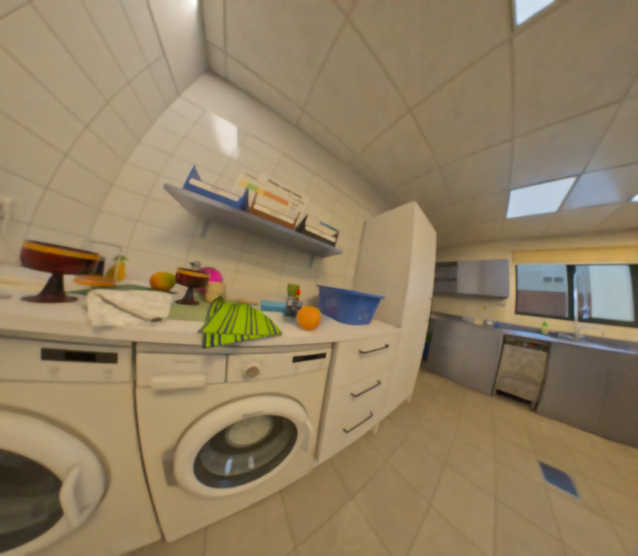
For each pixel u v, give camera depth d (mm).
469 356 1455
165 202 444
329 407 493
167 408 178
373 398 705
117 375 127
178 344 220
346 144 1034
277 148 821
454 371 1536
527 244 1527
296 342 408
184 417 199
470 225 1770
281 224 675
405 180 1339
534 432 591
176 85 307
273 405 334
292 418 369
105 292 130
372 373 683
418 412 985
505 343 1201
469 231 1922
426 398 1187
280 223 671
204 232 593
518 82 324
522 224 1334
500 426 729
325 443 473
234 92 539
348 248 1353
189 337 220
